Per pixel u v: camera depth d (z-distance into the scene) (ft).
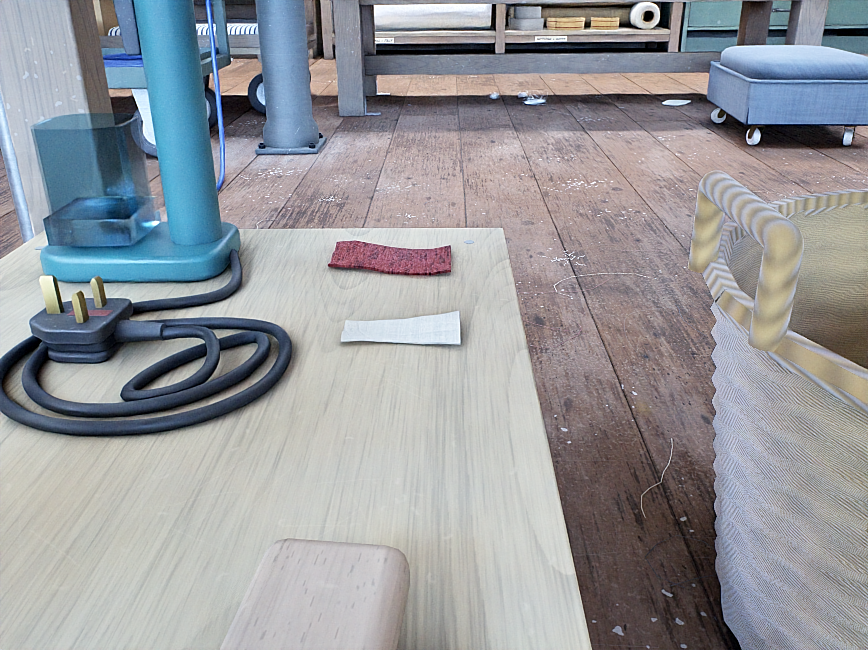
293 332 1.571
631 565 1.885
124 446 1.200
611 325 3.143
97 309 1.502
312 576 0.772
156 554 0.978
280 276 1.857
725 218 4.454
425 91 9.125
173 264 1.799
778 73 5.844
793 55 5.989
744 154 5.936
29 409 1.305
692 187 5.081
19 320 1.639
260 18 5.804
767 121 5.969
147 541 1.000
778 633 1.420
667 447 2.344
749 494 1.400
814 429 1.167
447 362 1.444
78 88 2.073
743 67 6.120
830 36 12.274
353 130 6.980
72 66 2.050
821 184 5.108
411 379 1.386
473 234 2.134
